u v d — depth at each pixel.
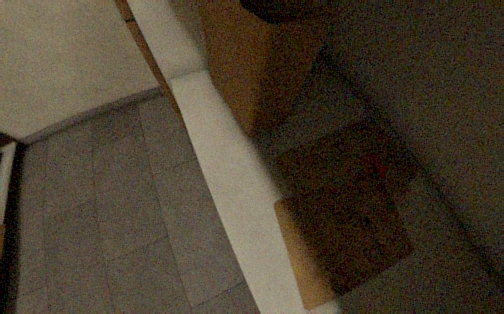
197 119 0.305
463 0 0.151
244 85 0.203
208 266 0.570
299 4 0.165
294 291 0.194
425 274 0.202
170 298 0.512
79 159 0.715
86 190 0.654
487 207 0.195
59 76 0.575
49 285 0.474
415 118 0.278
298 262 0.209
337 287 0.196
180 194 0.681
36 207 0.594
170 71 0.335
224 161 0.271
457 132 0.216
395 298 0.189
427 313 0.177
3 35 0.374
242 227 0.227
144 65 0.741
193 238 0.609
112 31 0.552
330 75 0.394
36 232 0.550
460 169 0.225
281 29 0.120
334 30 0.363
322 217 0.237
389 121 0.331
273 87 0.191
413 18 0.213
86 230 0.583
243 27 0.142
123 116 0.841
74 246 0.551
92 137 0.772
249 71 0.171
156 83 0.862
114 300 0.488
